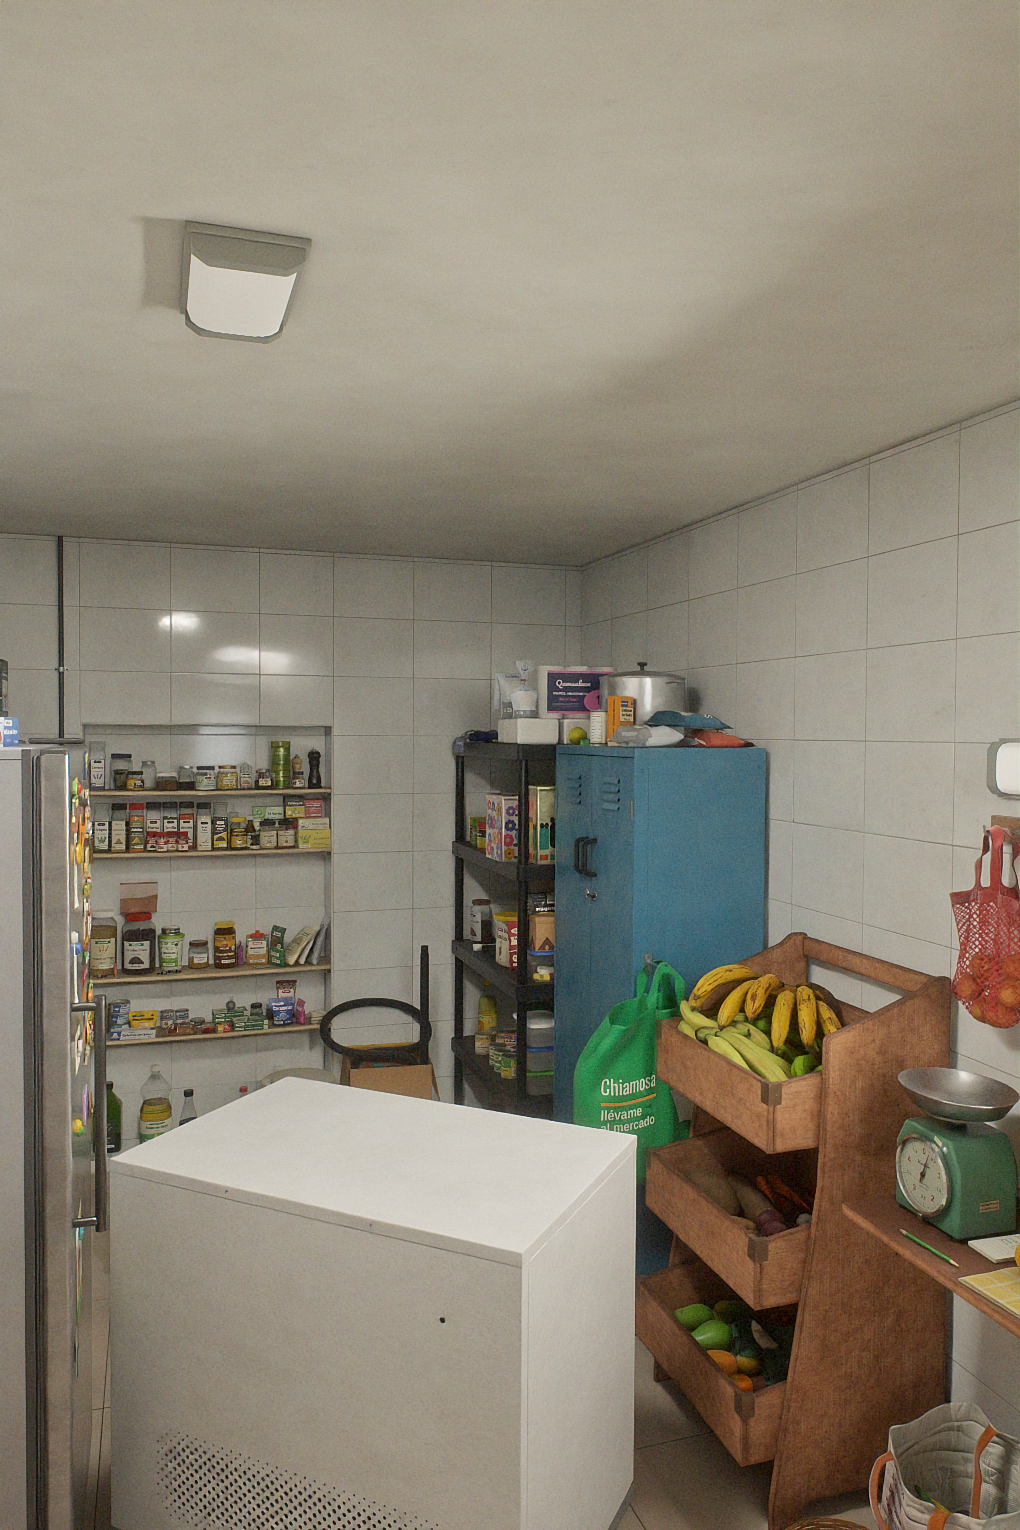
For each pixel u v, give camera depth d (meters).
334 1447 2.088
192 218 1.608
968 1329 2.615
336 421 2.657
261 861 4.736
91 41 1.196
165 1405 2.267
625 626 4.505
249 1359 2.171
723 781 3.374
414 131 1.371
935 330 2.035
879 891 2.931
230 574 4.477
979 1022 2.577
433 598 4.752
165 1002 4.625
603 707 3.761
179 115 1.339
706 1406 2.661
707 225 1.620
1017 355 2.167
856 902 3.028
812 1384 2.535
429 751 4.766
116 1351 2.322
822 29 1.168
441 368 2.265
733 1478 2.697
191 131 1.374
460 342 2.113
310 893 4.808
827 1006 2.925
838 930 3.108
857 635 3.019
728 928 3.393
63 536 4.264
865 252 1.708
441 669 4.773
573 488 3.371
